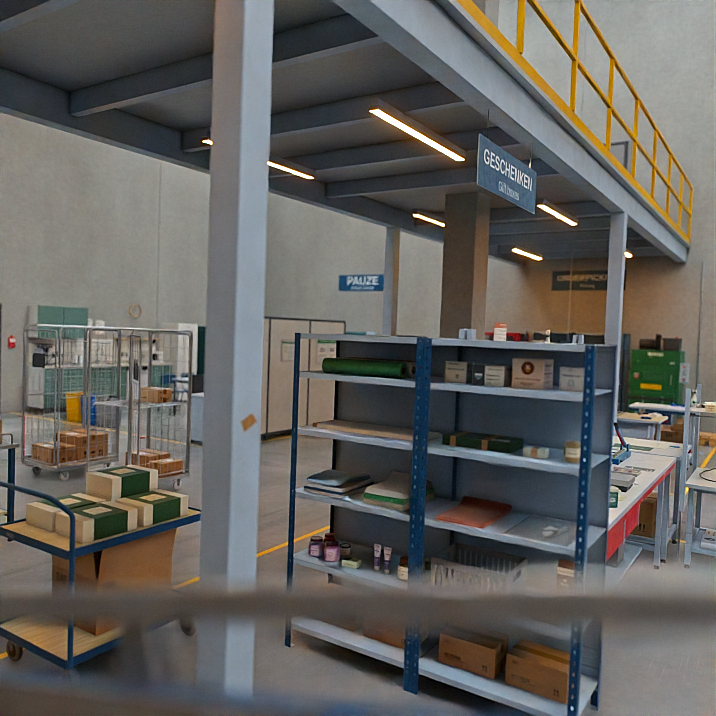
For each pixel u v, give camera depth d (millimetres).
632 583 465
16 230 12700
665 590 454
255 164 2503
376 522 3955
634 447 5684
